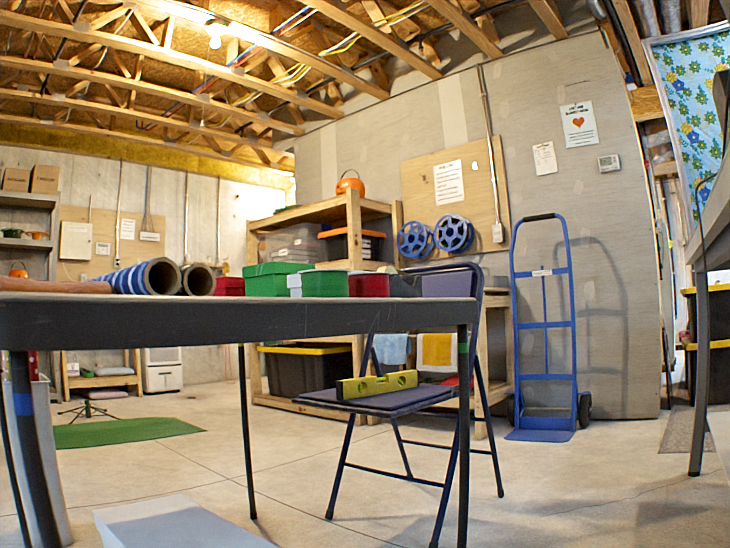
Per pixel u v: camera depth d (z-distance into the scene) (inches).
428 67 113.34
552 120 97.29
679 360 143.54
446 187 116.97
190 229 185.79
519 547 40.65
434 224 119.26
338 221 142.56
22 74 106.92
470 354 50.84
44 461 37.99
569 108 94.02
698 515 35.37
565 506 48.74
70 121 148.42
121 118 156.74
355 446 88.71
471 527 47.96
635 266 83.54
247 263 140.71
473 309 33.76
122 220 162.19
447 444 85.72
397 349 99.11
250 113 139.56
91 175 153.51
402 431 98.87
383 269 35.49
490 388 94.47
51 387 130.87
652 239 80.81
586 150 91.57
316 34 111.67
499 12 104.67
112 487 59.57
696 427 46.09
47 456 38.42
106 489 58.25
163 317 16.03
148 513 37.97
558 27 88.78
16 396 12.13
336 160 146.78
